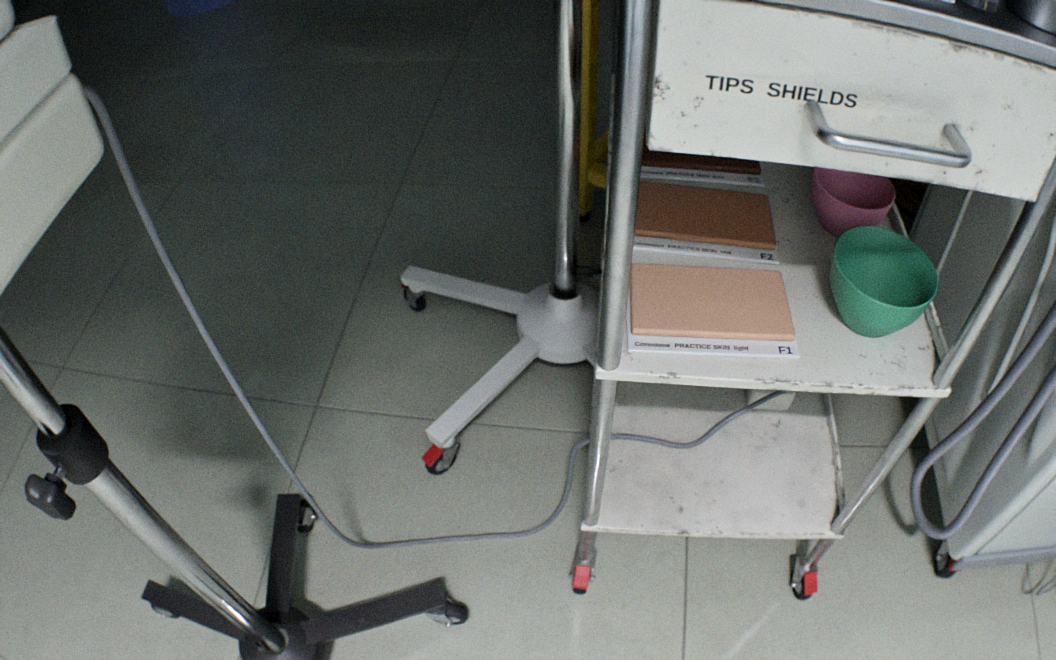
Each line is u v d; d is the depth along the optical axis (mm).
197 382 1153
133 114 1866
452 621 838
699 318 579
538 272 1311
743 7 325
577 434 1068
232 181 1567
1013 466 644
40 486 363
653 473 821
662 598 879
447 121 1686
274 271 1341
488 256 1345
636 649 830
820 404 875
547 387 1131
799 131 375
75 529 941
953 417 807
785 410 872
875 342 567
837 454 805
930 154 327
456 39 2018
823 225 665
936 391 529
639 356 569
